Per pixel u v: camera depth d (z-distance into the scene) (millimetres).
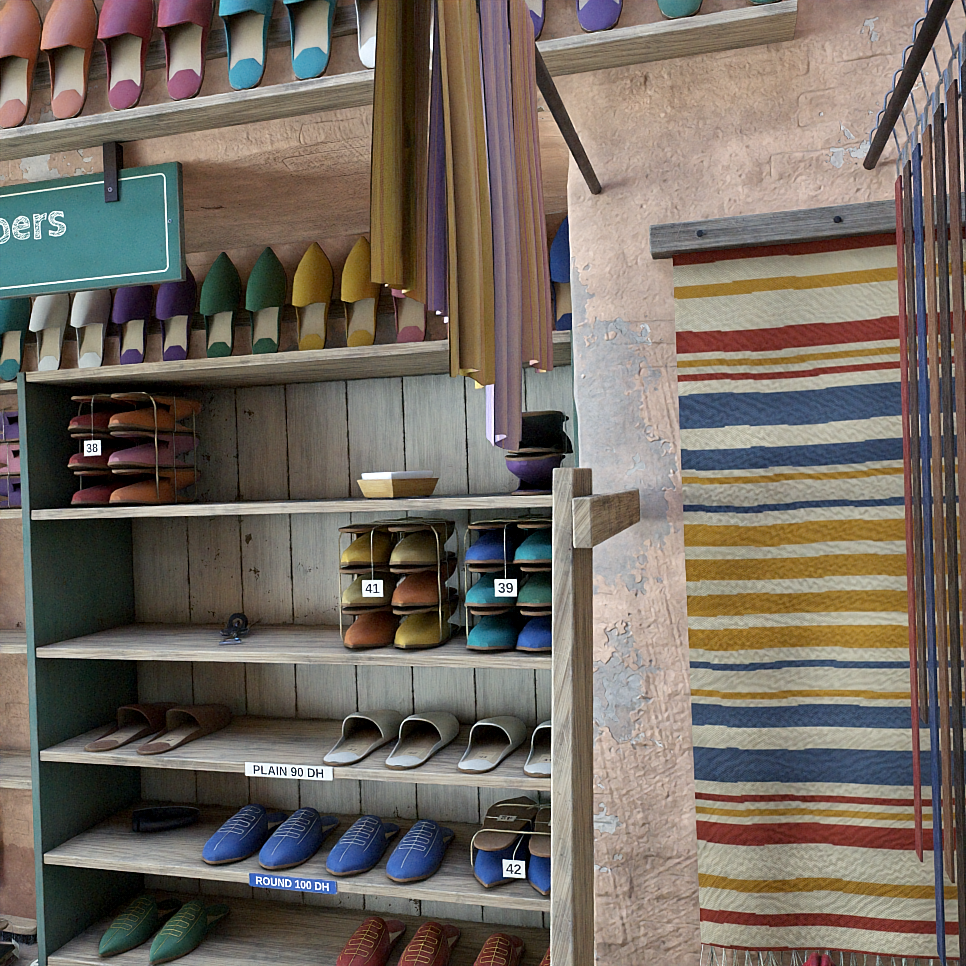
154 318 2098
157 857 1809
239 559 2074
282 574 2046
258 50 1436
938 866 1039
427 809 1961
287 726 1969
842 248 1245
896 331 1224
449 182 561
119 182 1560
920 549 1086
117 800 2072
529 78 831
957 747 930
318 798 2030
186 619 2113
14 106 1551
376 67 570
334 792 2019
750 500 1281
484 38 684
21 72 1564
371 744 1789
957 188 860
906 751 1227
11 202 1620
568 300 1802
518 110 778
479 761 1646
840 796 1261
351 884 1666
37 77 1596
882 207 1209
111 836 1928
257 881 1715
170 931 1859
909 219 1084
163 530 2126
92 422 1817
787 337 1268
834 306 1250
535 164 831
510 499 1576
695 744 1303
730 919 1290
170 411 1926
